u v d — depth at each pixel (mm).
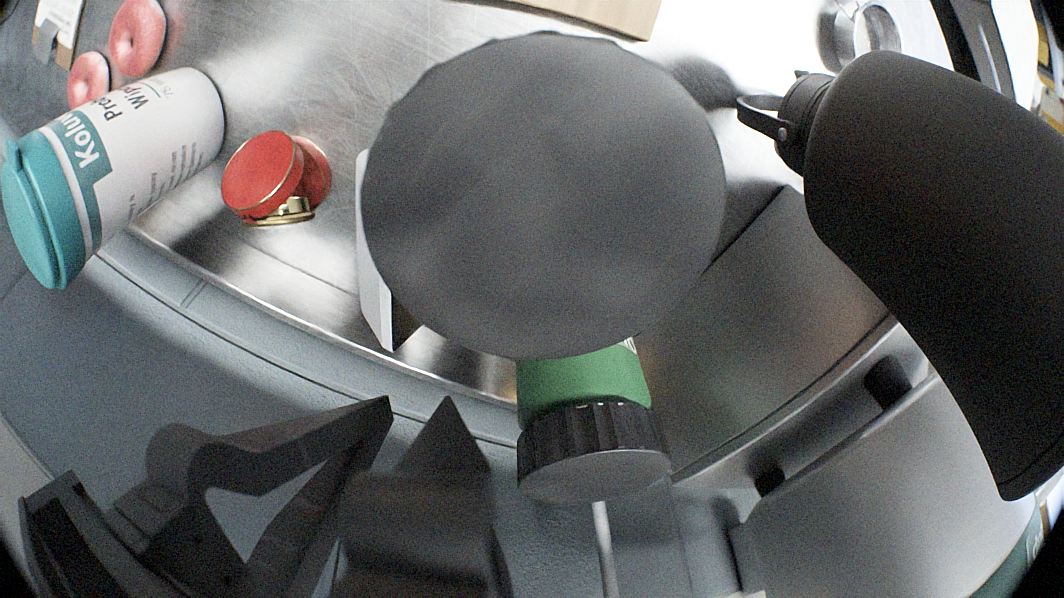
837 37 180
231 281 259
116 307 171
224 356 227
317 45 199
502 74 60
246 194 193
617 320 100
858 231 108
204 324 230
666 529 349
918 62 67
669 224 81
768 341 239
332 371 287
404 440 281
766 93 227
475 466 57
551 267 88
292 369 263
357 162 215
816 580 117
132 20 117
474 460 60
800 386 198
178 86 161
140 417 143
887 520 97
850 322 180
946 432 94
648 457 165
